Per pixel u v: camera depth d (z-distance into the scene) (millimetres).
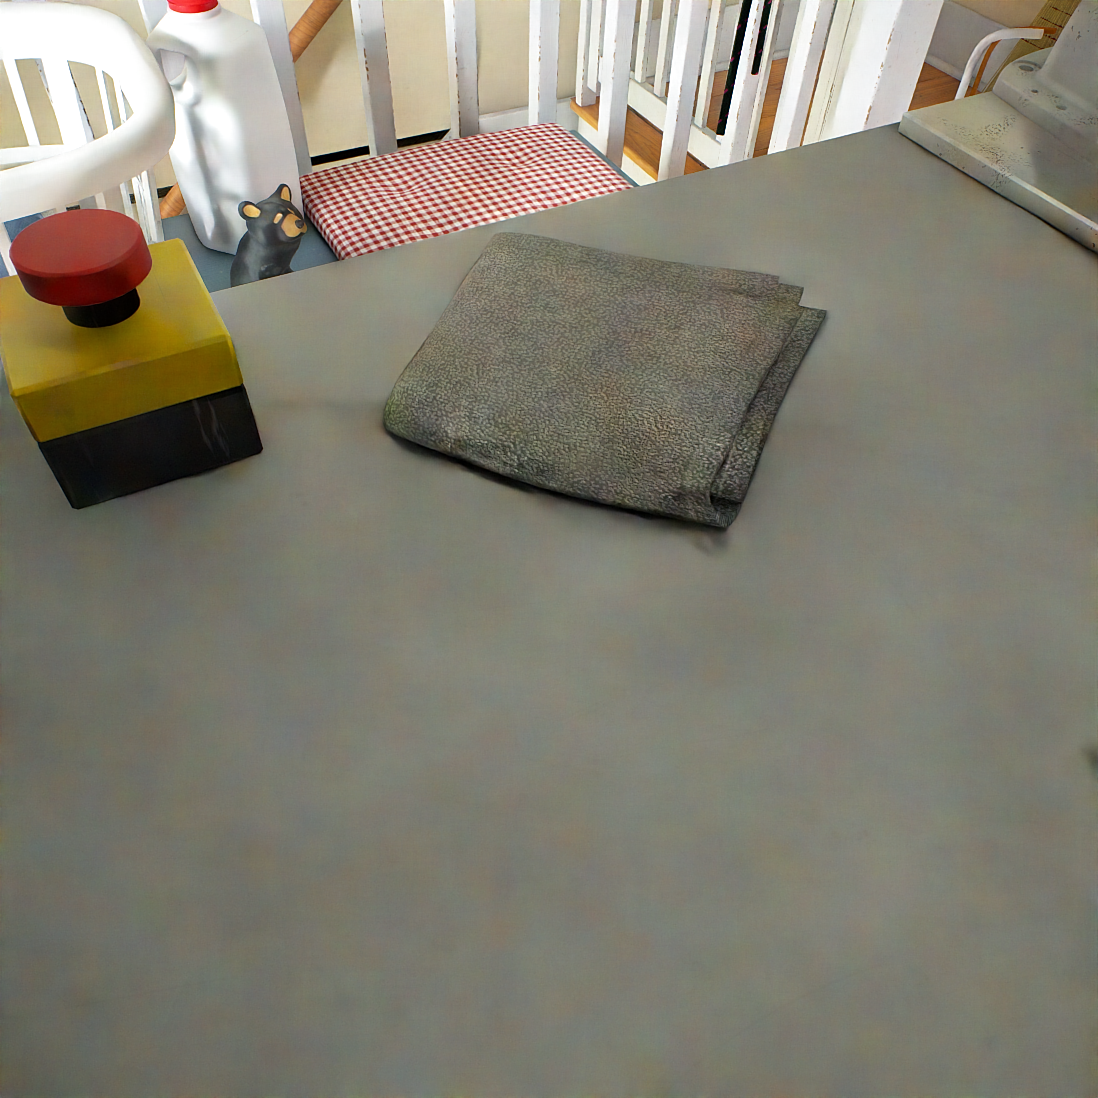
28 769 253
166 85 718
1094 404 371
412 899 233
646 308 370
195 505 320
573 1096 206
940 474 341
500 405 330
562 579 303
